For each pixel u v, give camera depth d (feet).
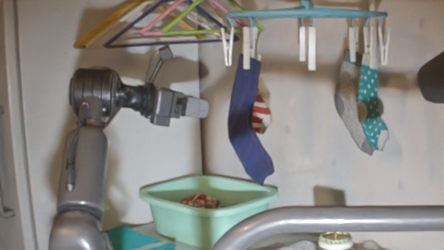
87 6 4.837
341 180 5.075
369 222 1.953
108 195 5.318
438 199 4.512
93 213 2.476
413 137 4.550
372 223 1.954
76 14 4.774
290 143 5.366
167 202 4.982
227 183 5.733
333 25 4.824
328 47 4.898
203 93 6.000
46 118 4.734
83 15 4.825
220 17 5.645
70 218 2.396
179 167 5.891
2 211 4.667
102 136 2.652
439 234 4.562
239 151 3.611
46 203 4.852
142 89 3.873
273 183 5.596
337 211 1.958
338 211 1.958
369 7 4.573
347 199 5.072
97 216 2.502
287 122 5.342
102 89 2.791
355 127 4.342
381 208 1.969
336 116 4.981
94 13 4.901
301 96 5.182
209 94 5.944
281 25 5.176
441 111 4.356
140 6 4.603
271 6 5.208
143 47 5.345
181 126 5.830
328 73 4.950
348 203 5.073
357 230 1.973
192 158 5.998
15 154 4.571
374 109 3.601
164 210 5.111
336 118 4.985
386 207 1.973
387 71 4.585
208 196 5.582
